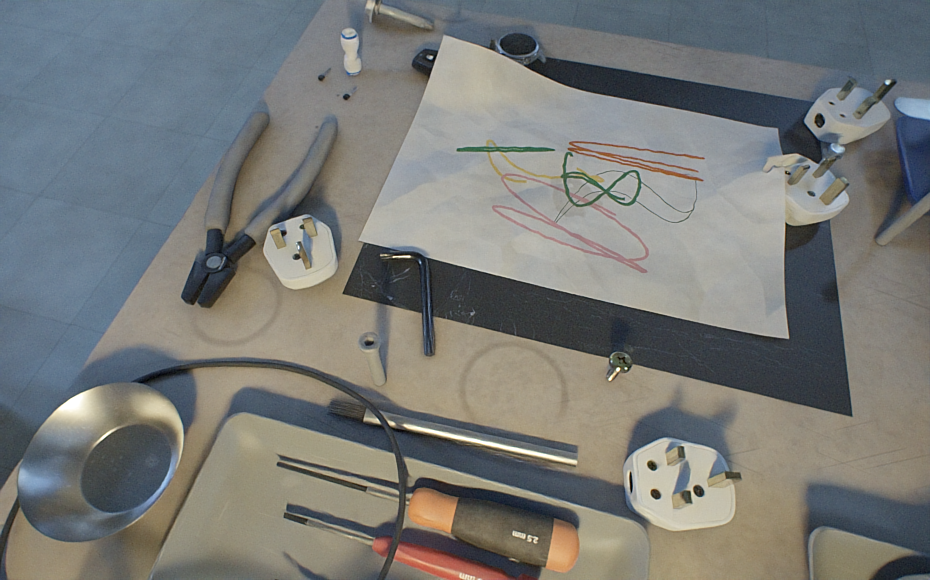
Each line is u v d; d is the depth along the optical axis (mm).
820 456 317
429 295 366
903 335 358
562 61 502
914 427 326
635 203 414
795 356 349
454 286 376
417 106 472
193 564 283
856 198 418
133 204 1376
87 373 344
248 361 345
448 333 359
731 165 428
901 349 352
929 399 335
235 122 1529
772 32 1742
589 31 527
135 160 1454
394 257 382
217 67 1653
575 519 288
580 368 346
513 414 330
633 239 396
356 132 455
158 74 1636
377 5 517
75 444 311
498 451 319
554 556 265
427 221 405
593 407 333
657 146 445
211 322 363
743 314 364
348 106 472
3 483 1026
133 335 358
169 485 309
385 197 417
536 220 405
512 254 390
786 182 396
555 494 306
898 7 1811
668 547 292
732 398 335
